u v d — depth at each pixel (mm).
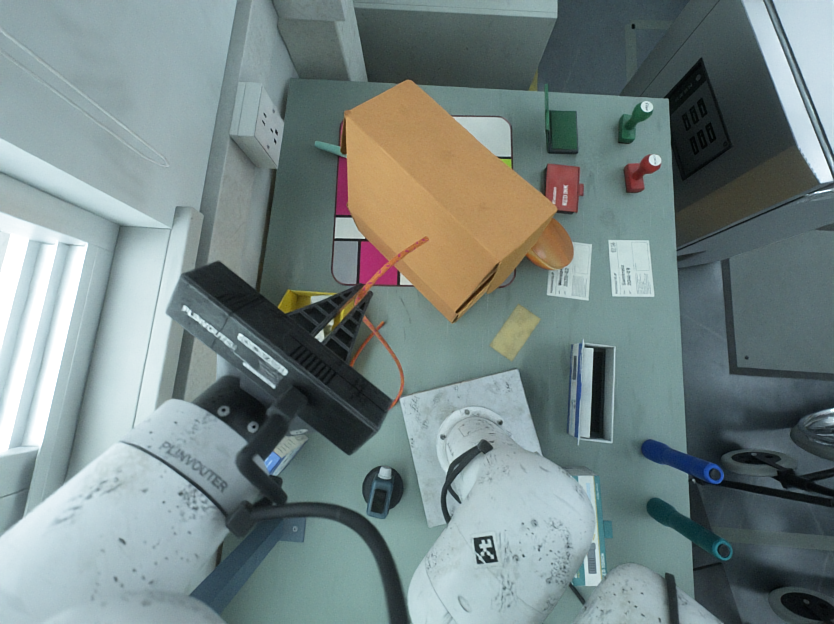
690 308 1413
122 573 135
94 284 399
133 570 138
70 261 397
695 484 1199
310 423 184
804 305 1410
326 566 547
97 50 319
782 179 687
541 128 665
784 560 1264
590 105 672
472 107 673
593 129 664
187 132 442
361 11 814
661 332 602
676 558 545
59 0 285
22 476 346
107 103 332
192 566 159
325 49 699
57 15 284
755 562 1264
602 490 562
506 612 241
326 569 546
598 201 641
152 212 395
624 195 642
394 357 533
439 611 251
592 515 266
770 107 678
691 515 1183
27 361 367
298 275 622
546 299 612
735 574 1258
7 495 336
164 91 400
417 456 555
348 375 187
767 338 1390
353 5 807
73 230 371
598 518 511
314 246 631
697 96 834
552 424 579
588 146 659
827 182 633
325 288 618
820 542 1272
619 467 567
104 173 334
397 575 117
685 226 937
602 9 1642
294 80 685
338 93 680
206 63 469
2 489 330
